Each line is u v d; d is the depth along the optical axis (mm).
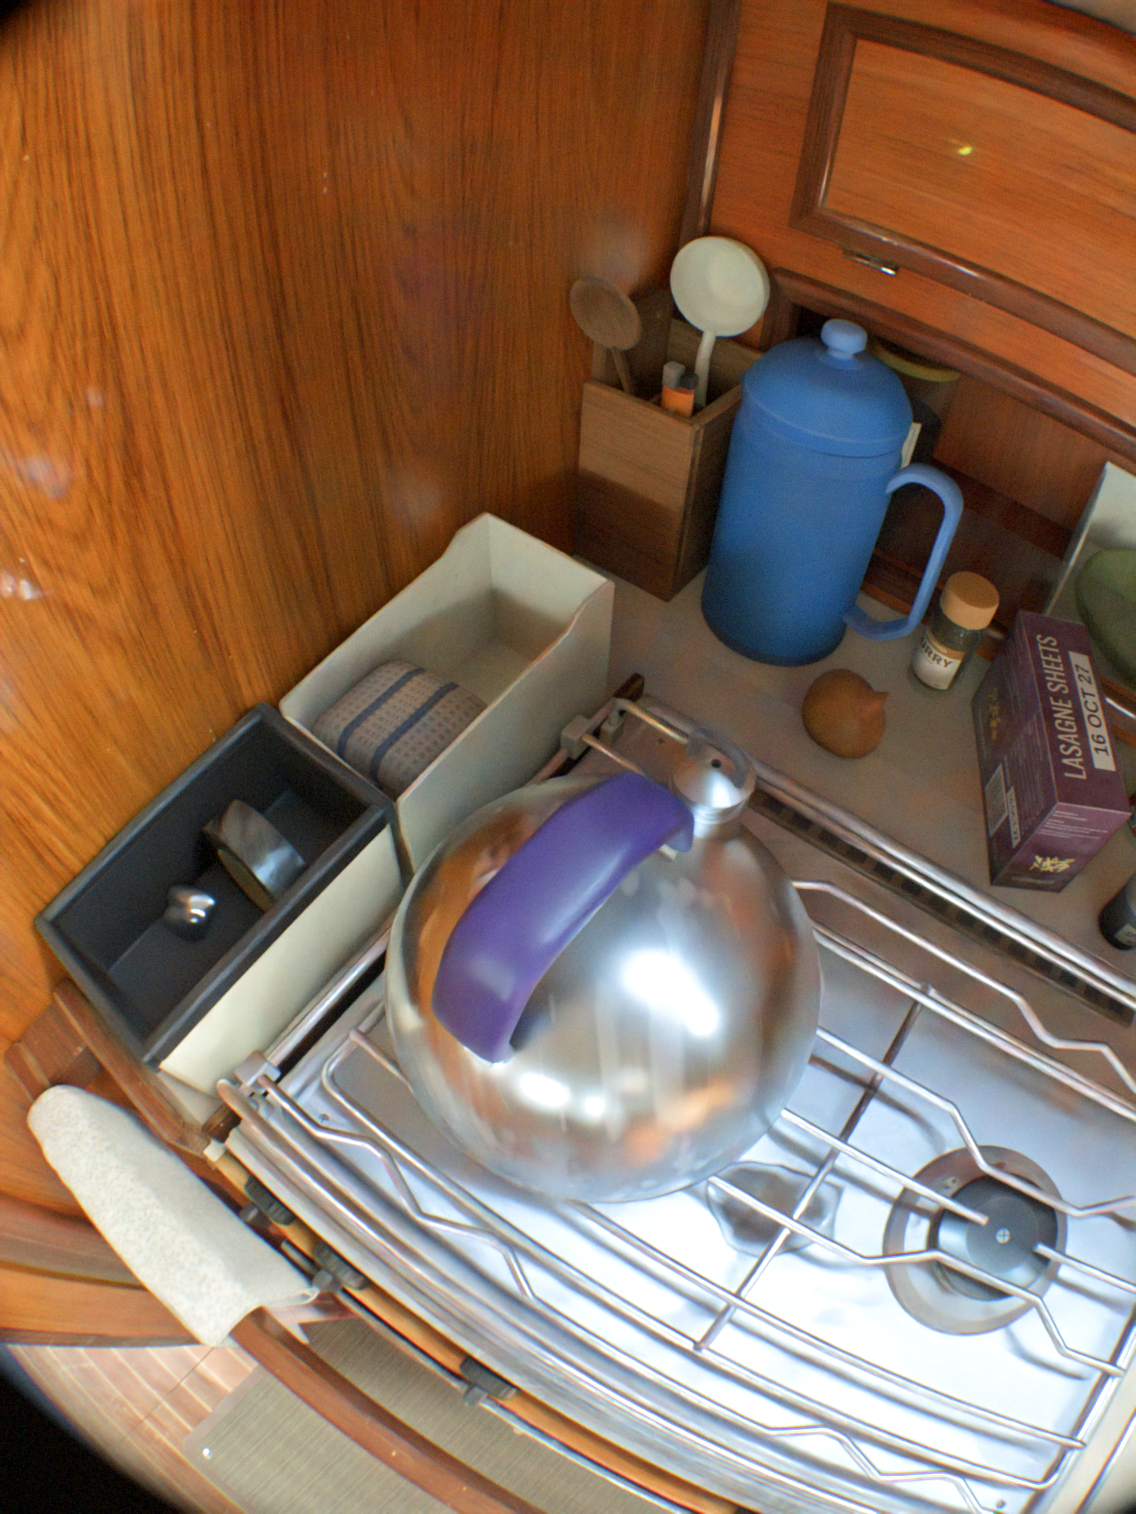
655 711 572
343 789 435
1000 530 791
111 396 280
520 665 628
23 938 354
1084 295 440
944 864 555
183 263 275
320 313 358
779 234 552
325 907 414
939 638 612
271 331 338
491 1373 315
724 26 440
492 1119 296
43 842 348
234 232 288
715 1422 291
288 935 392
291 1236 362
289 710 476
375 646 520
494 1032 237
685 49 450
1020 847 509
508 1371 303
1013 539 784
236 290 307
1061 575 677
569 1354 311
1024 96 373
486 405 512
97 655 339
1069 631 568
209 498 360
